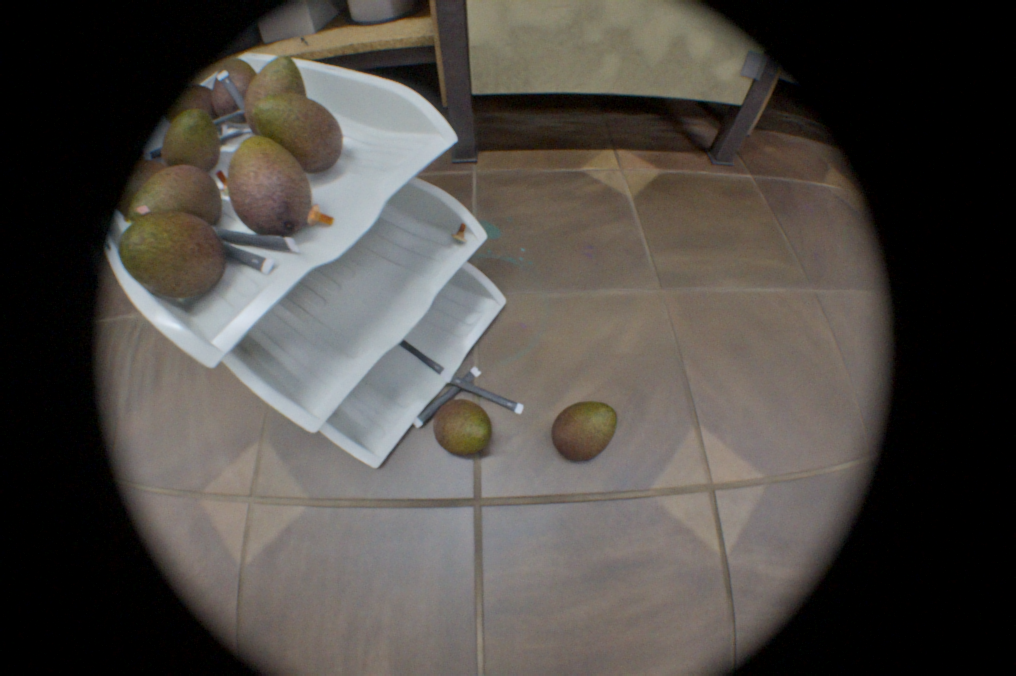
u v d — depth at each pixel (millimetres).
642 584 362
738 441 429
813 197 637
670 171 661
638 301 525
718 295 528
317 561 377
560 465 423
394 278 401
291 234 265
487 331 506
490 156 680
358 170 309
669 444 430
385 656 335
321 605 356
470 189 637
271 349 366
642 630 341
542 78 533
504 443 435
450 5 431
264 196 236
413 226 439
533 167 663
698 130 726
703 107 773
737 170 665
